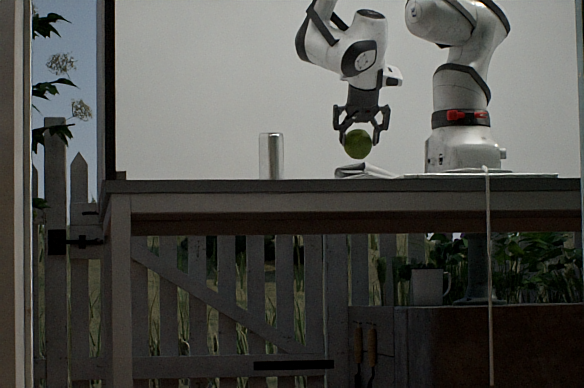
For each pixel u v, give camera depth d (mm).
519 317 3957
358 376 4971
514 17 3973
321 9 3355
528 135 3954
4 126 1952
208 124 3839
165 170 3815
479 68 2980
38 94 5016
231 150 3842
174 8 3849
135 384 5218
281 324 5297
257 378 5272
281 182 2784
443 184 2826
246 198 2783
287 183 2785
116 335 2731
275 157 3294
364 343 4962
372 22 3346
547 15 3986
